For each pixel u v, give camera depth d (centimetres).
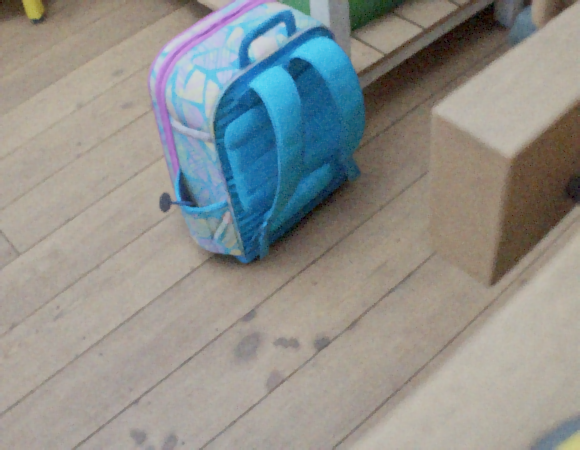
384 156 157.1
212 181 128.1
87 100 177.3
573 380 27.0
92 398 128.0
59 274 145.5
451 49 177.2
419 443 26.1
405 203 148.9
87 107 175.7
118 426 124.3
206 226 133.2
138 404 126.7
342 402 123.9
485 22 183.0
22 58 191.4
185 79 117.7
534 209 39.9
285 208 138.4
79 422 125.2
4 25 202.8
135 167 161.6
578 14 40.5
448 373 27.7
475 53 175.7
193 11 196.0
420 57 176.1
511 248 40.6
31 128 173.2
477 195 37.8
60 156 166.1
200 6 197.2
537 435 25.8
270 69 115.0
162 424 124.0
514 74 37.6
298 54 116.8
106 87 179.6
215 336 133.9
